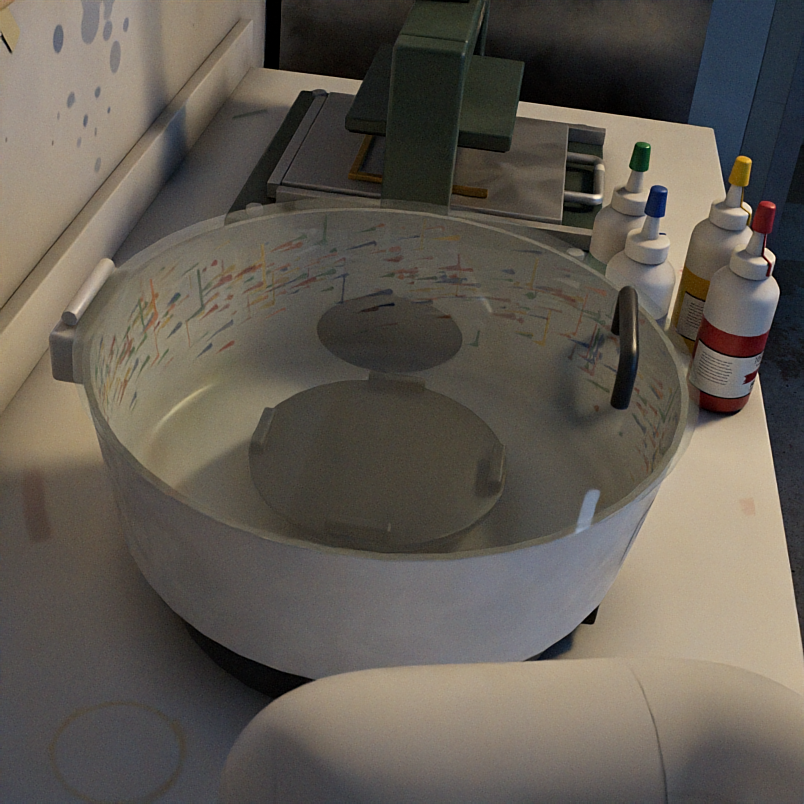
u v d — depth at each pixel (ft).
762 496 2.748
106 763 2.019
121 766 2.017
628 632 2.366
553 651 2.312
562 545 1.792
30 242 2.947
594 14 4.814
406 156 3.325
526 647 1.972
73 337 2.108
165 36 3.759
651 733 1.024
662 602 2.442
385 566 1.719
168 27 3.774
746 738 0.998
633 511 1.900
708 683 1.070
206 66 4.199
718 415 3.004
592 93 4.998
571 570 1.867
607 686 1.067
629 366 1.948
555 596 1.899
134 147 3.609
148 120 3.727
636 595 2.454
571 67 4.952
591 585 1.973
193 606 1.962
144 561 2.038
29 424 2.778
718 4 7.677
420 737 1.004
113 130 3.422
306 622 1.838
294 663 1.923
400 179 3.366
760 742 0.987
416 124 3.268
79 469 2.659
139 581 2.389
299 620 1.839
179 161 3.955
